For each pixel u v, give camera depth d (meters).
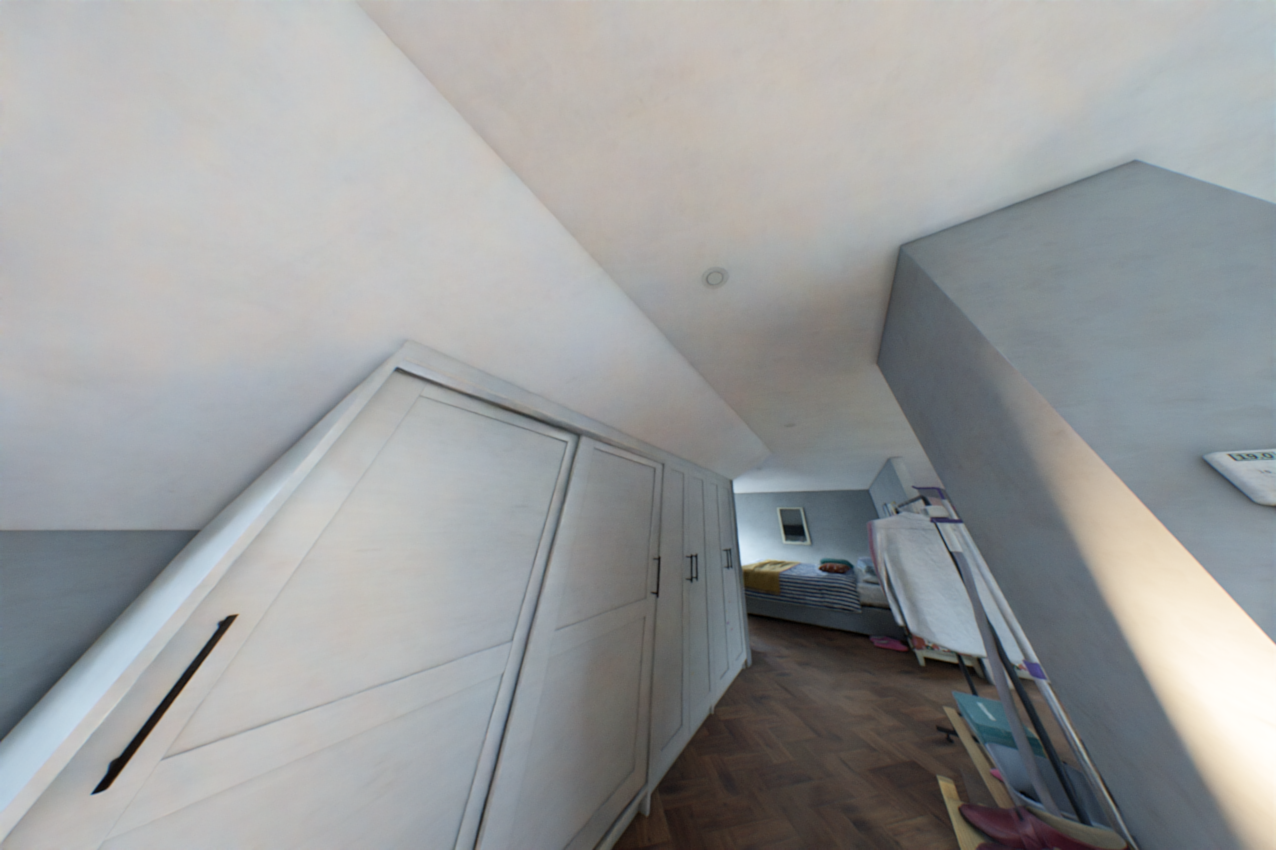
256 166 0.490
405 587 0.674
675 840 0.948
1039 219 0.616
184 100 0.425
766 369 1.398
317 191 0.537
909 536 1.441
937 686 1.941
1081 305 0.499
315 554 0.573
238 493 0.871
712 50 0.463
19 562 0.694
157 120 0.427
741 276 0.881
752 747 1.357
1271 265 0.412
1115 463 0.388
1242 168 0.590
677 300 0.983
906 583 1.362
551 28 0.447
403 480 0.722
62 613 0.717
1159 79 0.479
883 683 1.958
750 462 2.872
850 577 3.173
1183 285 0.447
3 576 0.677
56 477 0.663
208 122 0.445
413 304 0.726
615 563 1.245
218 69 0.420
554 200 0.687
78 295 0.504
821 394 1.642
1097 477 0.409
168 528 0.854
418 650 0.664
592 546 1.159
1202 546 0.325
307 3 0.415
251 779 0.459
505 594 0.858
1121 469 0.383
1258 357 0.375
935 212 0.689
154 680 0.414
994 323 0.553
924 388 0.889
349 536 0.619
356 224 0.587
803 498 5.903
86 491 0.706
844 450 2.797
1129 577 0.407
